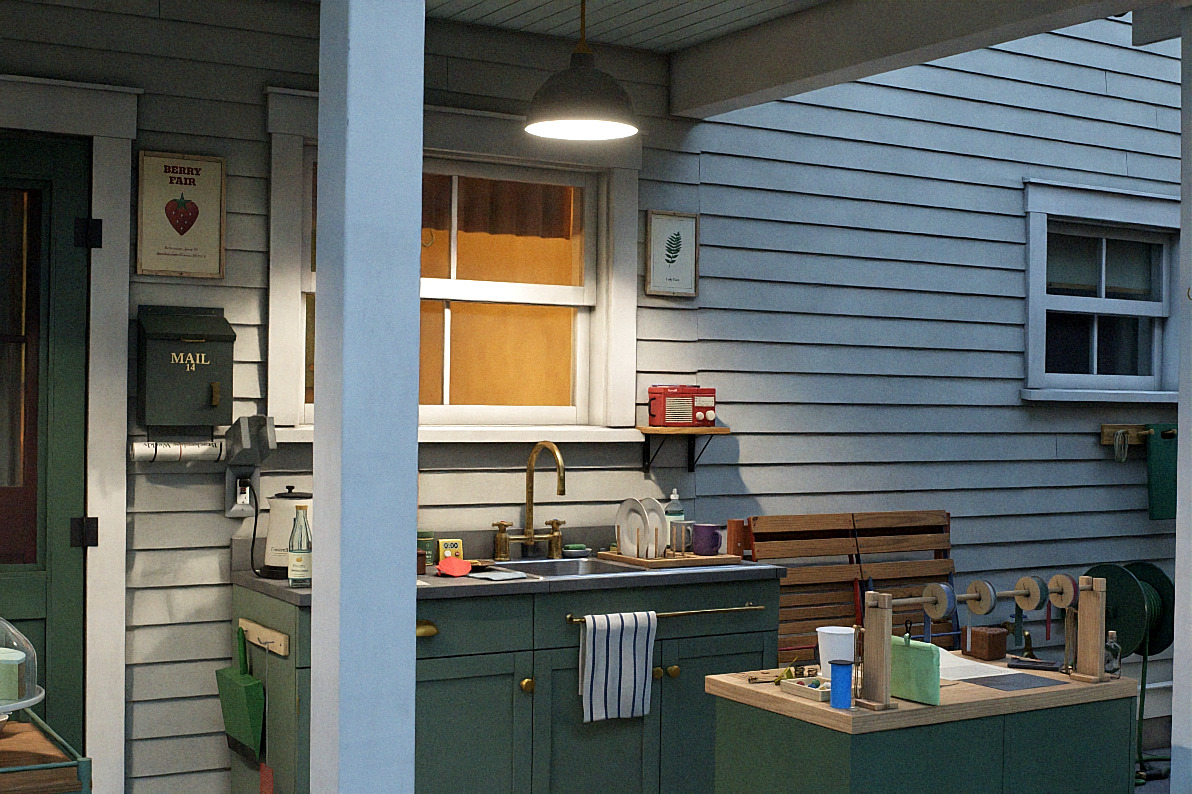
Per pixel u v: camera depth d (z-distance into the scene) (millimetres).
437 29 4580
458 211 4903
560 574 4662
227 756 4270
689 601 4422
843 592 5174
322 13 2291
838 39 4274
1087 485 6029
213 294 4244
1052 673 3375
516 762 4140
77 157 4015
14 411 4203
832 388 5360
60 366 3999
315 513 2291
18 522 3968
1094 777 3248
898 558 5525
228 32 4257
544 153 4742
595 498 4870
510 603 4126
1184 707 3276
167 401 4077
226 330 4170
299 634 3824
